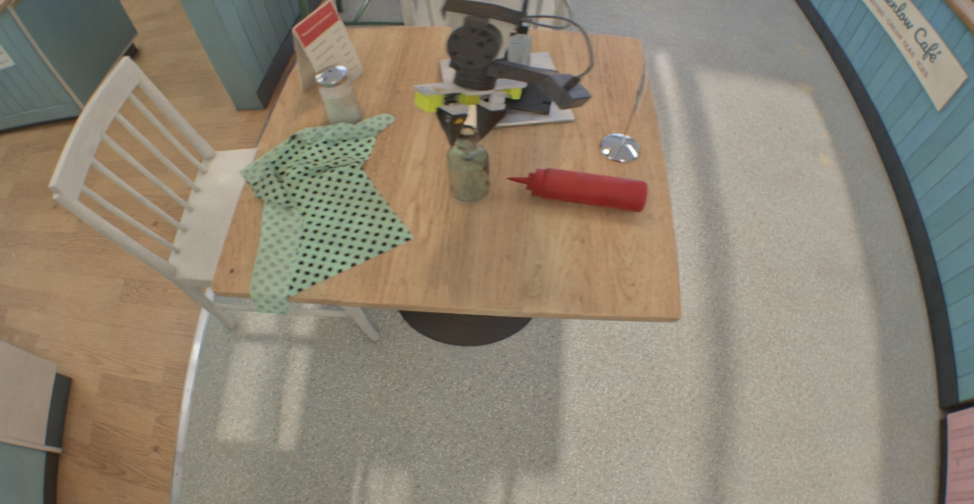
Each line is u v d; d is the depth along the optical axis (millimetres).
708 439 1353
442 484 1314
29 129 1991
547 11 1514
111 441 1327
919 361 1419
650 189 860
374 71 994
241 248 814
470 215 837
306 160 883
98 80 1924
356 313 1269
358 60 965
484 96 677
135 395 1405
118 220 1704
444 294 777
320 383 1443
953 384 1277
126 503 1234
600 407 1409
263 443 1357
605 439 1366
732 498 1265
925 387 1372
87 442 1318
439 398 1426
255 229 830
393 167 881
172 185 1769
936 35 1282
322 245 814
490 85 652
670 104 1920
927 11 1299
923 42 1378
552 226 827
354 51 943
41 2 1353
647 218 834
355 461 1341
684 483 1297
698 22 2196
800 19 2290
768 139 1852
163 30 2266
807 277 1580
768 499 1254
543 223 830
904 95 1602
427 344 1498
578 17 2175
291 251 808
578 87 582
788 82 2020
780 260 1610
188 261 1119
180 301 1556
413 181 868
